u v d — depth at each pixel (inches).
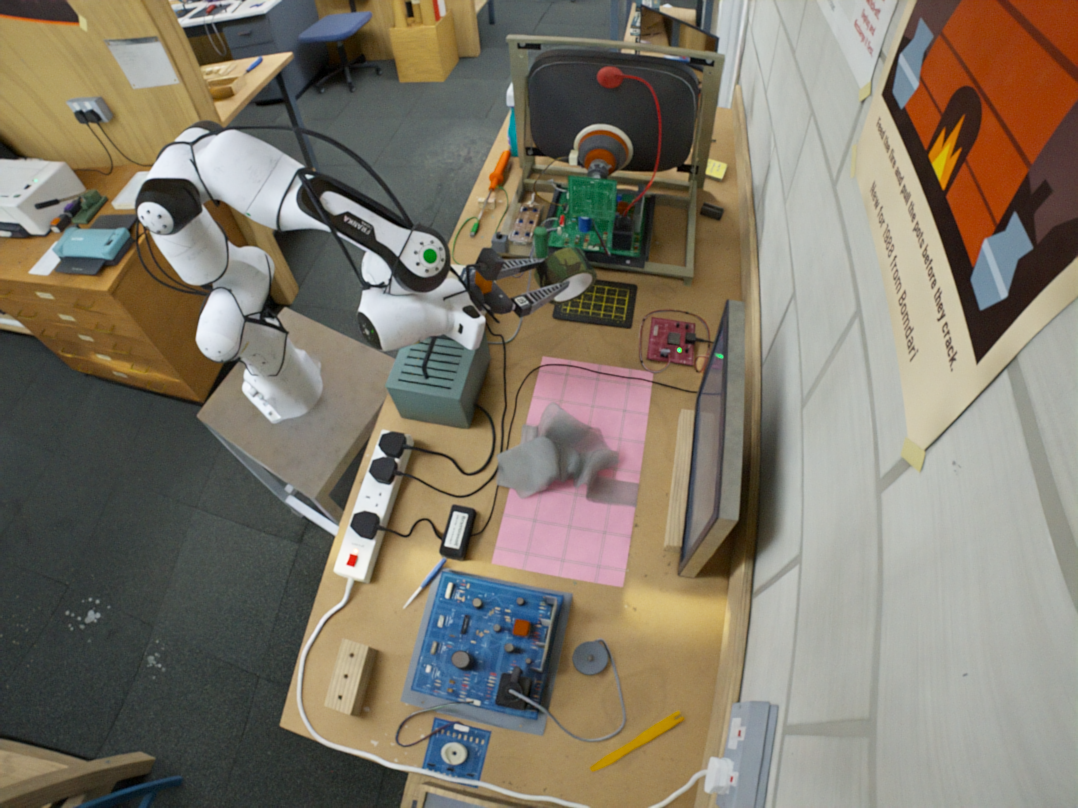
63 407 87.76
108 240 57.38
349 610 38.55
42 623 65.86
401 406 45.05
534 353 49.98
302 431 49.95
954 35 14.78
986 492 12.07
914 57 17.52
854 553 20.20
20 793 42.92
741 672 31.50
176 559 71.89
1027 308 11.11
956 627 11.99
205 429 83.90
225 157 28.06
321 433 49.77
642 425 45.70
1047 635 9.18
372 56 147.48
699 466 38.88
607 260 53.11
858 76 23.88
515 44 50.81
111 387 89.65
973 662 10.99
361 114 131.06
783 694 23.68
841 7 25.94
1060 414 9.75
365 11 134.50
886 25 20.02
